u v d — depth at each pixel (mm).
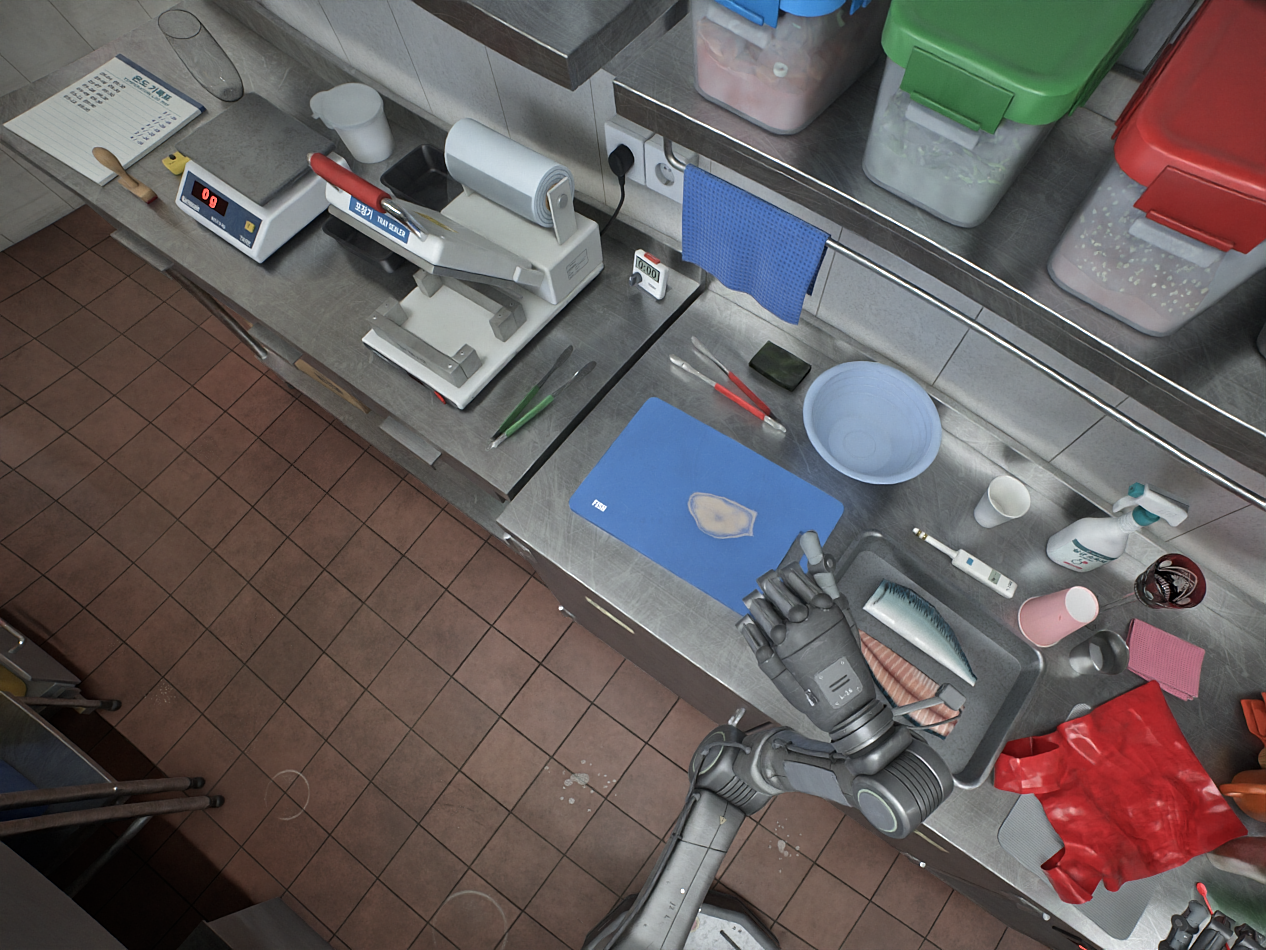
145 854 1588
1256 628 936
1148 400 489
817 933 1579
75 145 1188
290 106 1255
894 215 506
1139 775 882
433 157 1182
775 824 1659
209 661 1744
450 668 1759
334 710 1715
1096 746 878
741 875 1620
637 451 1008
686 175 626
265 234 1092
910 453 988
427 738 1701
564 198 917
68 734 1675
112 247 2180
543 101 973
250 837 1607
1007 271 491
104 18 2073
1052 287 488
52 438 1947
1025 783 825
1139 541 949
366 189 712
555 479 1004
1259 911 836
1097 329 477
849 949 1567
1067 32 401
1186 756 884
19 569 1814
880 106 548
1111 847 821
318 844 1608
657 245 1098
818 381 968
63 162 1179
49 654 1740
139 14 2120
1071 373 806
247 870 1583
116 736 1675
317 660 1754
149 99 1232
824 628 528
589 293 1115
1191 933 685
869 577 967
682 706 1745
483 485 1129
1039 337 509
